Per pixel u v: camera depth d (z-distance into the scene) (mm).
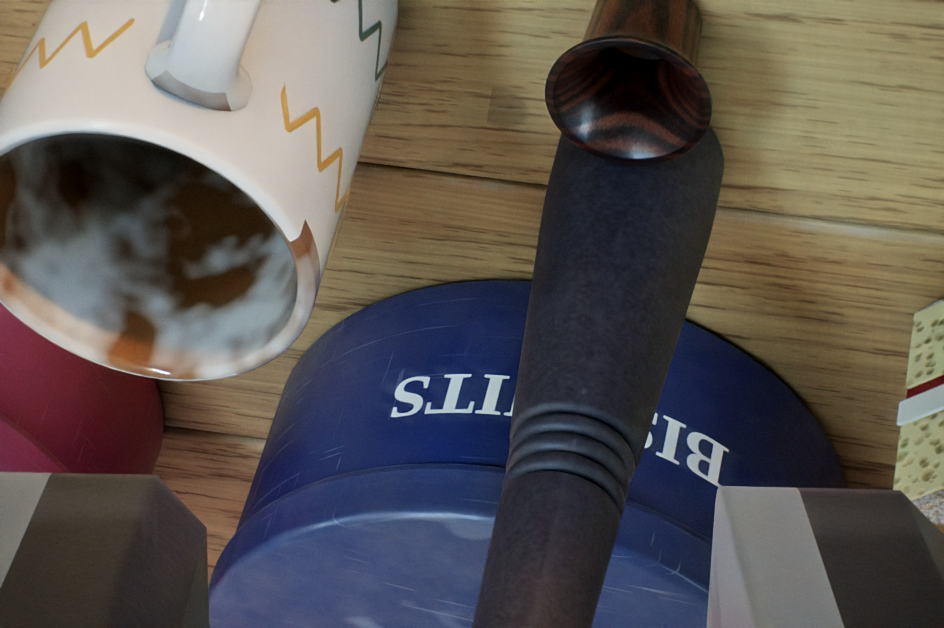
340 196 548
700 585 606
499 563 517
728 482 632
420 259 661
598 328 549
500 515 528
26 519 92
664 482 620
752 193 618
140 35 526
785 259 633
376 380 649
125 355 566
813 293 640
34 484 96
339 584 633
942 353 615
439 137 626
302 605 643
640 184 574
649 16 561
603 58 575
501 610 507
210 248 588
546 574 511
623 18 561
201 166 604
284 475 651
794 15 573
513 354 639
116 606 86
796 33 577
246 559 636
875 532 93
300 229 523
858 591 88
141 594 88
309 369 681
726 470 633
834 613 86
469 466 613
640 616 616
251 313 567
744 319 652
